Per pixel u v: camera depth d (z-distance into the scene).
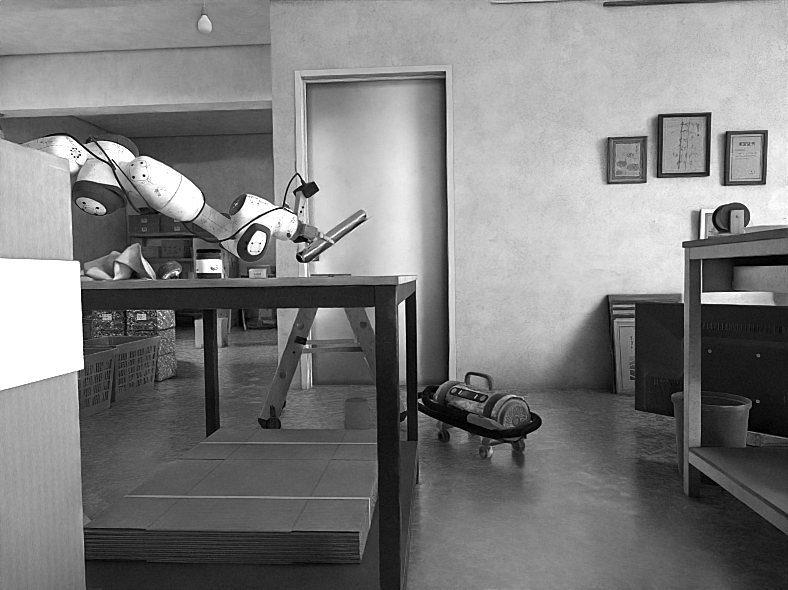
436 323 3.916
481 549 1.595
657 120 3.676
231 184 9.649
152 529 1.224
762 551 1.558
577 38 3.687
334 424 2.962
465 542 1.638
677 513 1.810
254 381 4.220
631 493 1.979
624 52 3.672
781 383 2.423
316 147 3.921
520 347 3.789
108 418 3.166
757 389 2.495
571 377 3.775
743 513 1.803
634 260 3.720
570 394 3.598
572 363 3.771
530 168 3.739
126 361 3.659
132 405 3.482
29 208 0.427
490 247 3.776
